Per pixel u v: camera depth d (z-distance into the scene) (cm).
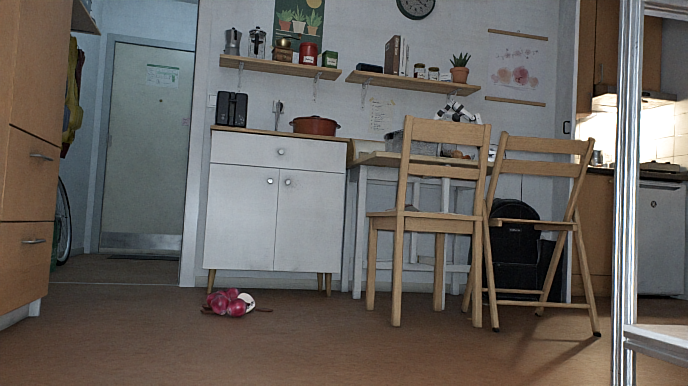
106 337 162.3
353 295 277.9
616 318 100.4
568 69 314.2
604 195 362.5
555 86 353.0
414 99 328.6
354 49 320.6
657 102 396.1
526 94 346.7
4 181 146.0
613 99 393.6
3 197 145.9
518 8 349.0
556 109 347.5
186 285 290.0
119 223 498.8
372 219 243.1
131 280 306.0
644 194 368.5
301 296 276.0
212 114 298.7
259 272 301.0
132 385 118.0
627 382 98.8
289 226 271.4
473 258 217.1
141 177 505.2
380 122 322.4
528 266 296.4
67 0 191.7
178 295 256.6
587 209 358.9
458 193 324.1
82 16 366.6
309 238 273.6
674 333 91.2
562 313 268.7
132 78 507.4
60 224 332.1
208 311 210.9
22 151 157.4
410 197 325.0
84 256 456.4
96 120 498.0
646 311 297.2
